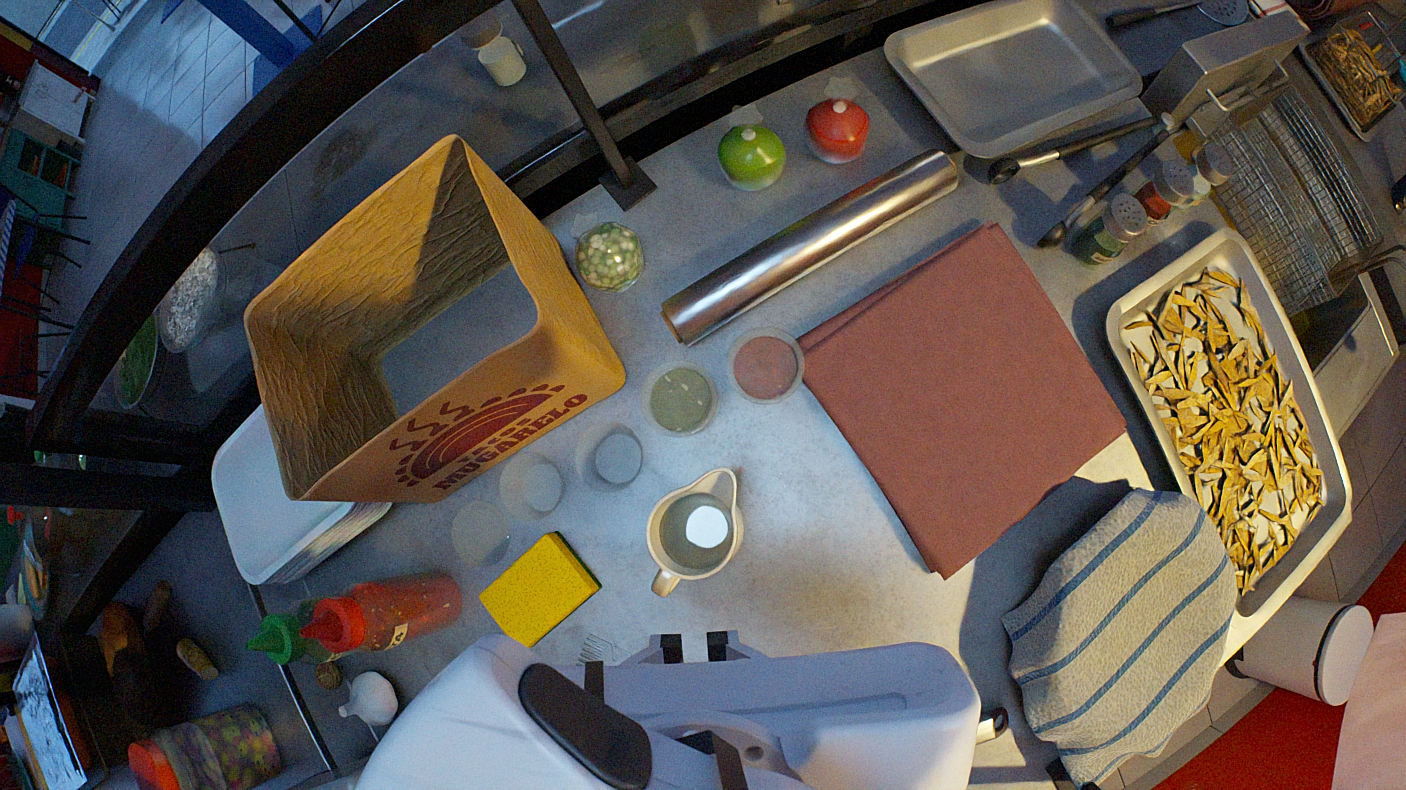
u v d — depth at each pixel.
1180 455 0.469
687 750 0.121
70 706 0.504
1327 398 0.506
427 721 0.100
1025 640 0.446
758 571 0.512
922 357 0.498
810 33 0.503
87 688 0.548
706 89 0.523
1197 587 0.396
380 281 0.471
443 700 0.100
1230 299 0.474
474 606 0.540
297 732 0.554
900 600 0.494
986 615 0.483
